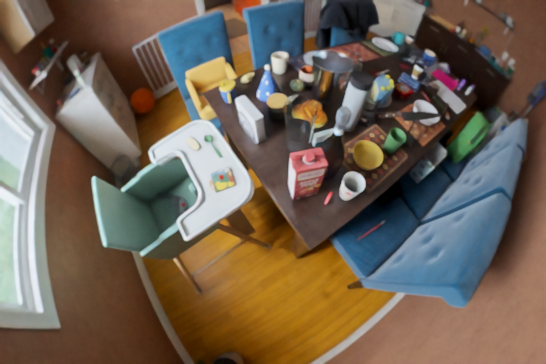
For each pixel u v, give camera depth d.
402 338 0.699
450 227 0.585
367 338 0.935
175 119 1.884
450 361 0.357
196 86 1.218
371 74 1.028
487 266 0.350
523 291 0.295
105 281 0.783
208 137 0.812
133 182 0.762
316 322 1.149
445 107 0.890
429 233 0.711
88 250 0.772
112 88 1.262
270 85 0.861
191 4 1.426
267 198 1.518
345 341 1.059
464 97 1.027
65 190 0.760
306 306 1.197
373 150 0.757
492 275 0.517
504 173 0.492
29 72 0.487
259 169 0.757
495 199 0.458
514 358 0.158
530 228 0.444
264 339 1.101
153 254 0.682
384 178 0.735
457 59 1.840
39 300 0.312
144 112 1.869
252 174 1.603
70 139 0.945
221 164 0.761
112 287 0.812
